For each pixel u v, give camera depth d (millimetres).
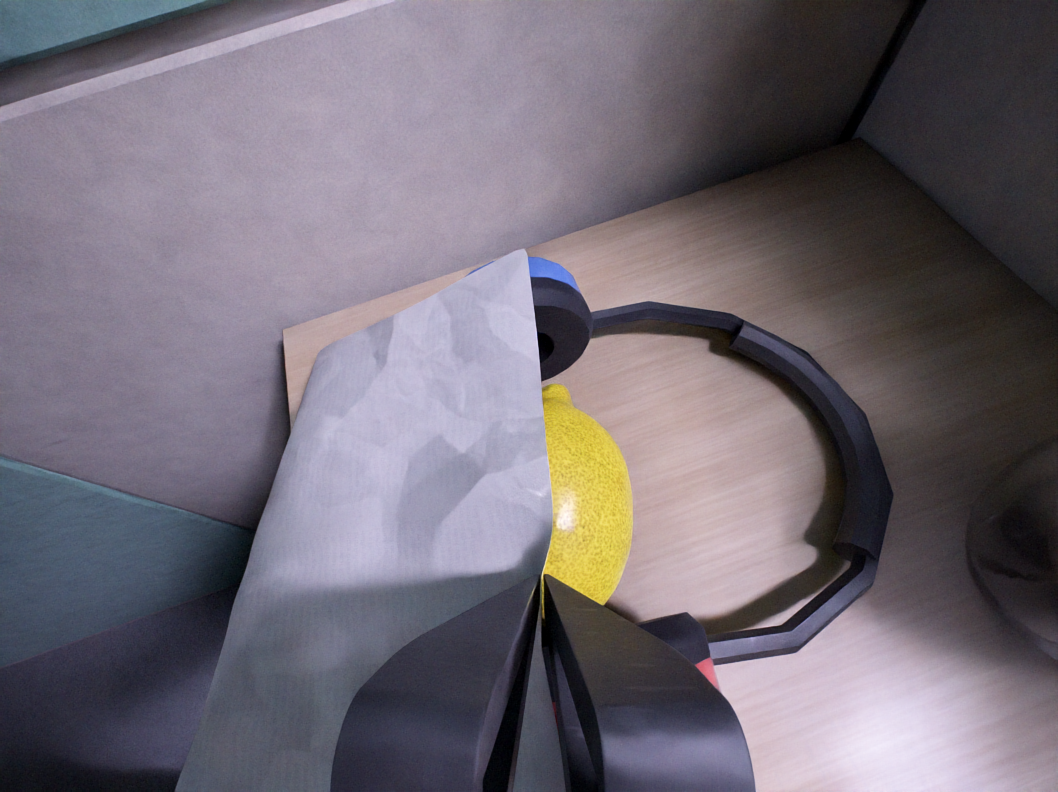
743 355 249
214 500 486
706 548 208
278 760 158
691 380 246
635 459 230
